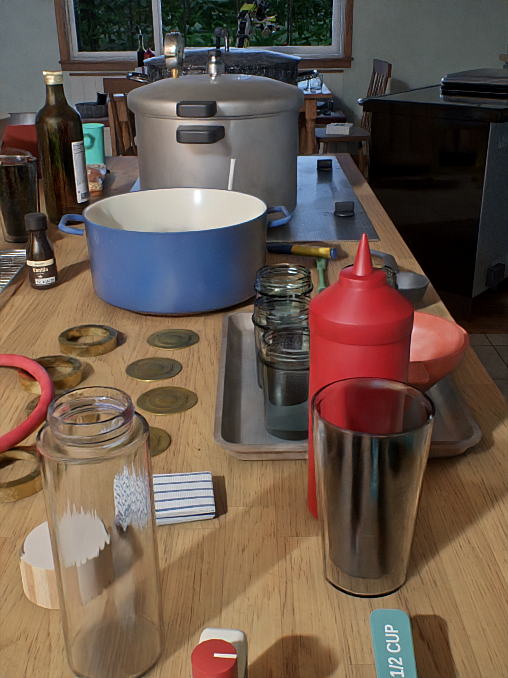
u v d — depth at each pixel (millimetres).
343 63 6335
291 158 1446
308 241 1396
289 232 1444
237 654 444
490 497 684
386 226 1487
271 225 1110
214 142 1299
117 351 976
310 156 2122
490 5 6190
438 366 748
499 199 3347
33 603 572
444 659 519
